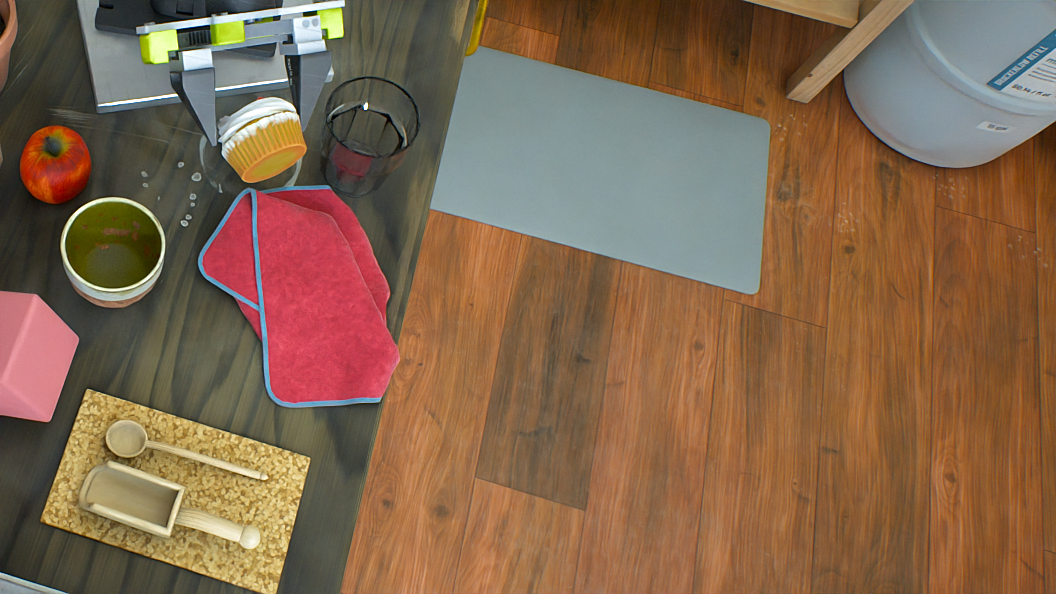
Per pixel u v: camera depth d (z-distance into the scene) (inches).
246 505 35.09
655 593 69.78
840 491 72.92
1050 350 77.64
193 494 35.17
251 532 33.33
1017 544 71.91
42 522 34.70
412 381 74.96
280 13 32.59
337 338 37.23
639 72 86.03
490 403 74.52
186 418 36.39
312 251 38.02
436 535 70.76
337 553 34.78
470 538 70.77
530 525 71.25
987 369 76.87
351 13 43.34
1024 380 76.64
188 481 35.34
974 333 77.96
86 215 36.51
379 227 39.54
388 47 42.75
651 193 81.36
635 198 81.14
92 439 35.78
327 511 35.31
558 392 75.02
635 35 87.46
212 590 34.18
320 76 33.01
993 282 79.66
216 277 37.93
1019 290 79.48
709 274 78.82
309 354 37.21
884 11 75.41
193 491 35.21
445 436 73.47
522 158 82.18
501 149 82.43
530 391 74.98
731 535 71.46
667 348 76.63
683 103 84.71
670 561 70.63
